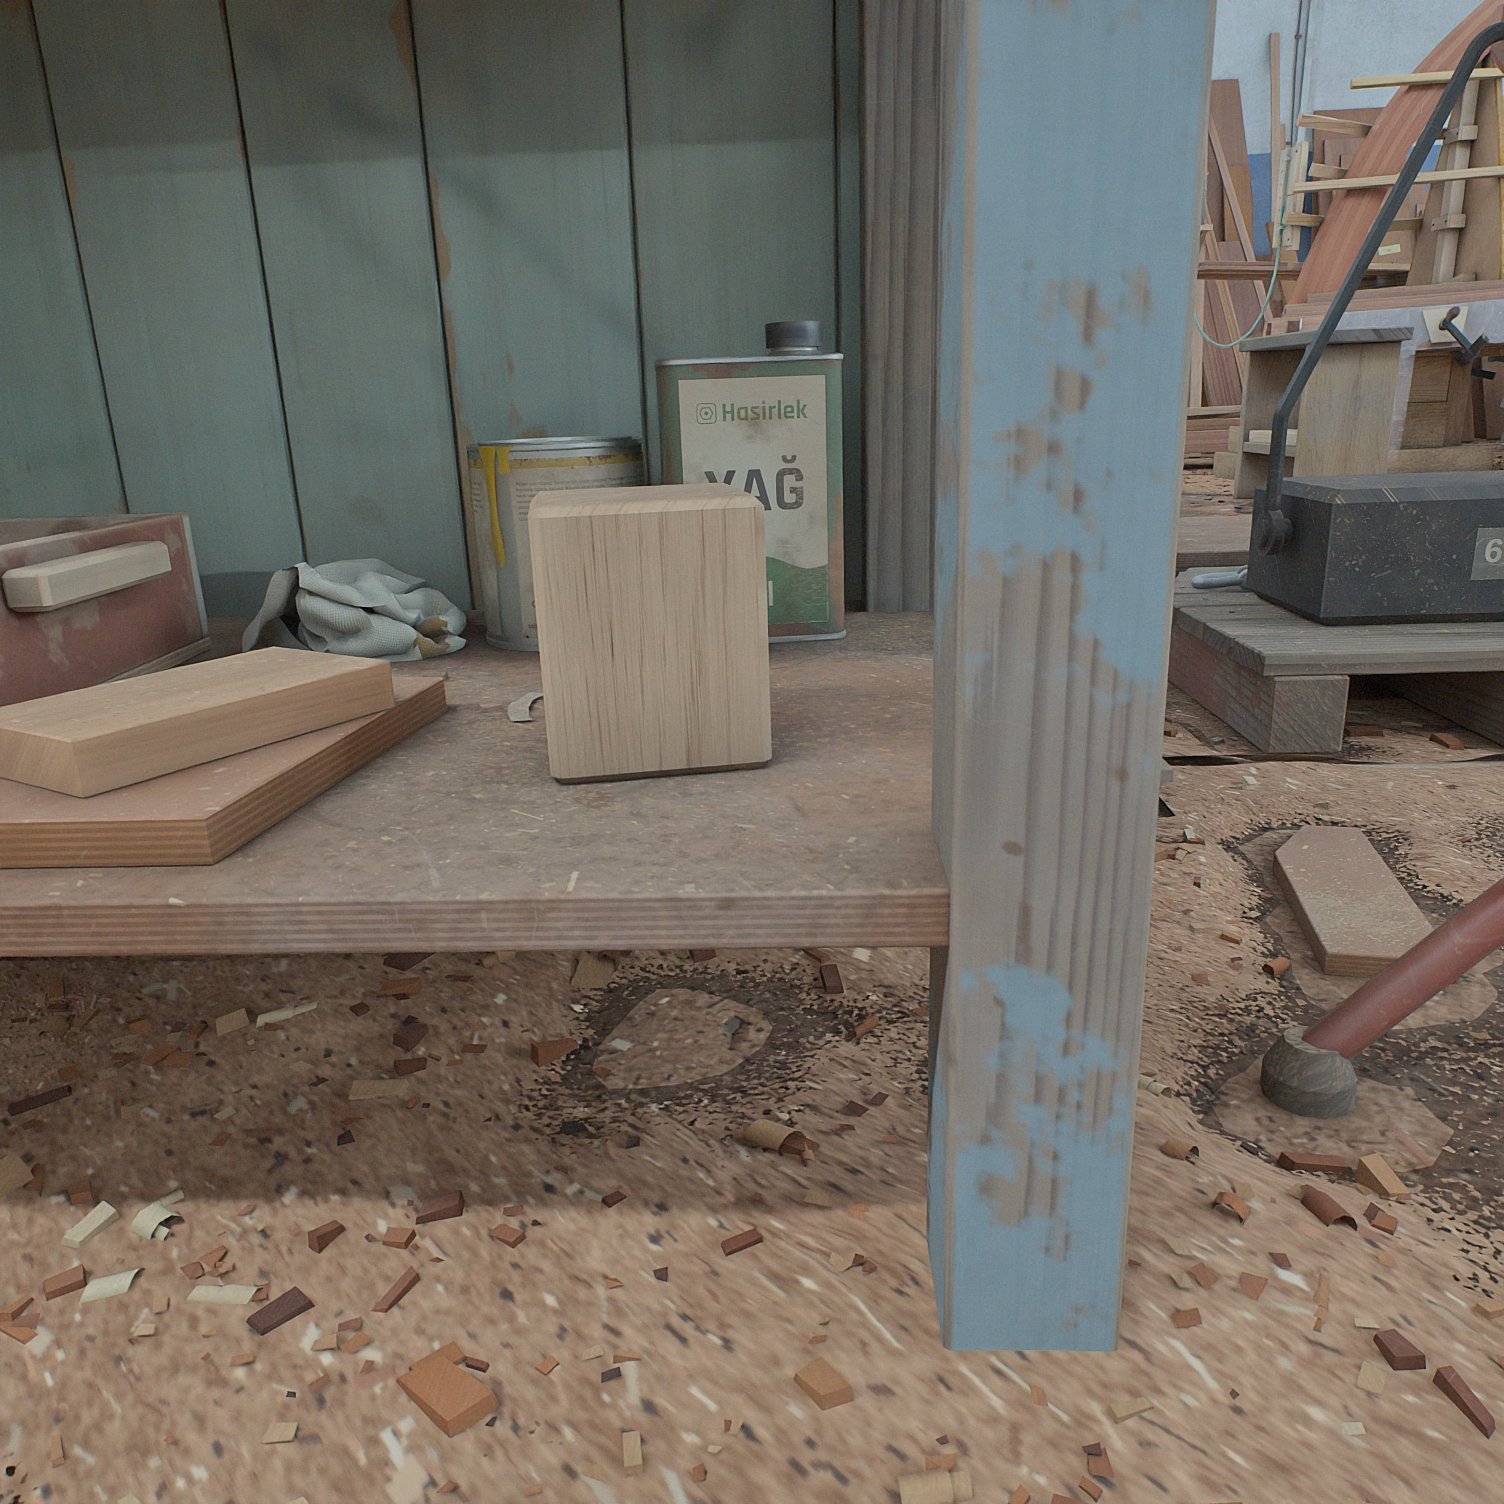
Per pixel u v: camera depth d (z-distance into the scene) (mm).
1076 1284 383
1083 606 317
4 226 832
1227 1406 372
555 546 427
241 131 807
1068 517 310
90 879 380
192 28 788
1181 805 900
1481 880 774
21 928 367
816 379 668
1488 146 3614
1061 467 306
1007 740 329
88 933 367
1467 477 1193
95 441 874
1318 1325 403
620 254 817
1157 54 277
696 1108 559
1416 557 1117
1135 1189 471
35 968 700
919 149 715
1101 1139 366
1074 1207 374
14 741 419
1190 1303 411
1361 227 3729
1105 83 279
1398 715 1181
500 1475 366
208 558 896
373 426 860
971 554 314
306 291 834
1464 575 1119
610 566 433
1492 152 3597
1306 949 701
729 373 663
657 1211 481
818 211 802
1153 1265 430
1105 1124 364
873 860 372
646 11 771
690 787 449
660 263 817
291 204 817
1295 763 990
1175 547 311
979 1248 380
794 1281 431
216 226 824
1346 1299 415
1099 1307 385
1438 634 1096
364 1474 368
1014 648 321
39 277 841
